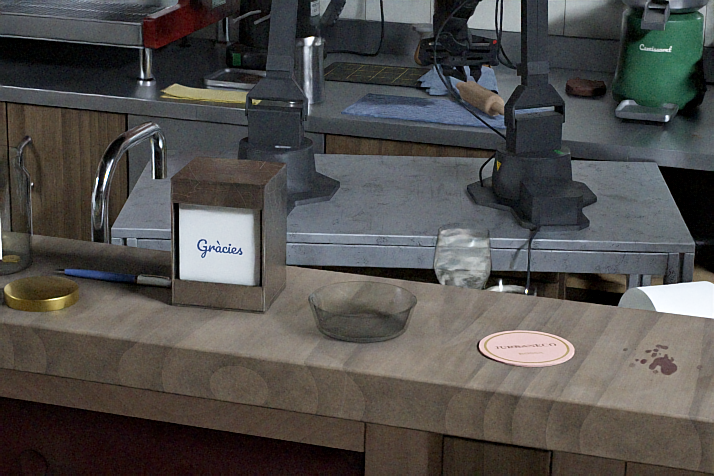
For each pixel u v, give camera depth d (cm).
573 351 173.1
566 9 380.4
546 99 292.4
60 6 369.7
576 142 324.4
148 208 287.4
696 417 158.9
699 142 324.8
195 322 179.6
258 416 186.4
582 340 176.6
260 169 183.7
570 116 342.3
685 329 180.1
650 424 160.3
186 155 319.1
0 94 359.8
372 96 353.9
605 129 333.0
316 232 276.6
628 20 344.2
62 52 391.1
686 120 340.8
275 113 293.5
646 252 275.6
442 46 328.9
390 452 182.6
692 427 159.1
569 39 381.4
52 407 195.9
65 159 360.6
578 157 325.1
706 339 177.5
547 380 166.4
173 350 174.0
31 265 195.8
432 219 284.3
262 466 187.8
